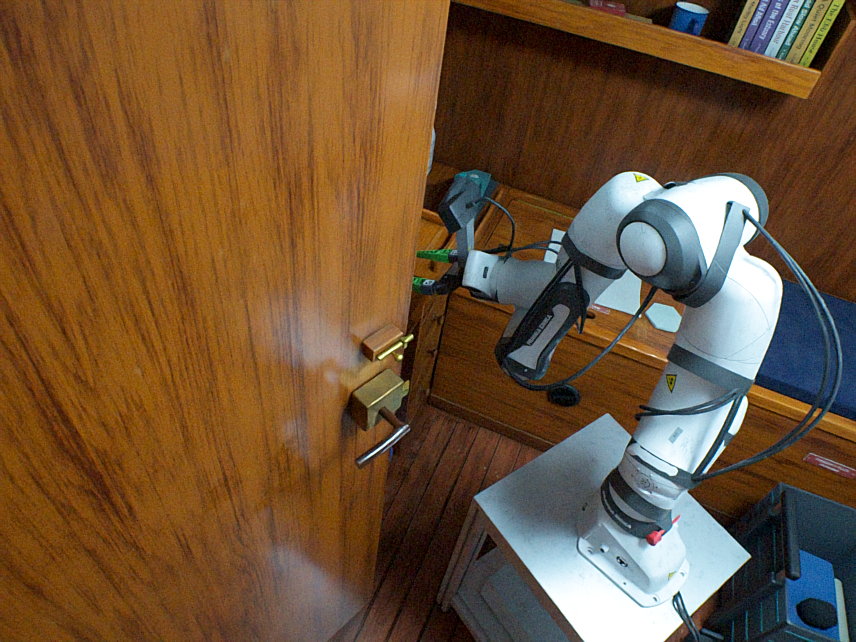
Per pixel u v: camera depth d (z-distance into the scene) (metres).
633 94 1.675
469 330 1.714
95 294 0.410
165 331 0.478
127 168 0.374
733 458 1.632
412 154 0.581
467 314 1.675
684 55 1.392
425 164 0.607
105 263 0.402
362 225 0.589
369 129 0.516
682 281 0.698
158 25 0.337
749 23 1.338
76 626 0.625
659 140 1.729
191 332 0.501
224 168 0.429
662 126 1.700
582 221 0.848
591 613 1.008
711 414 0.780
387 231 0.627
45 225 0.356
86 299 0.407
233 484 0.695
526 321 0.941
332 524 1.012
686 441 0.794
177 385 0.526
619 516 1.003
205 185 0.425
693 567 1.087
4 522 0.467
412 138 0.567
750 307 0.688
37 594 0.548
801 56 1.332
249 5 0.370
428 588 1.590
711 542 1.127
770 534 1.468
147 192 0.394
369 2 0.437
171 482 0.603
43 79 0.309
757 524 1.493
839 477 1.527
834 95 1.480
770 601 1.357
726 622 1.512
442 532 1.706
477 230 1.775
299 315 0.599
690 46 1.375
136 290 0.434
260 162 0.450
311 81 0.440
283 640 1.194
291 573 1.005
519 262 1.033
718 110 1.613
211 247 0.463
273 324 0.576
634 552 1.011
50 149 0.333
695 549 1.113
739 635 1.438
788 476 1.595
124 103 0.349
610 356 1.569
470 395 1.905
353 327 0.689
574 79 1.712
